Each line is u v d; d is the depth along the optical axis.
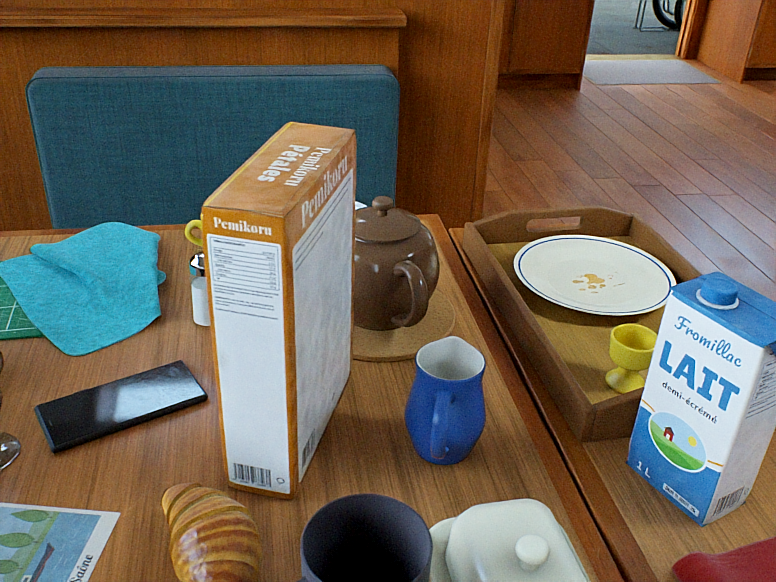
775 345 0.570
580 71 4.239
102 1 1.471
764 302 0.617
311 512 0.662
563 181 3.192
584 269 1.012
